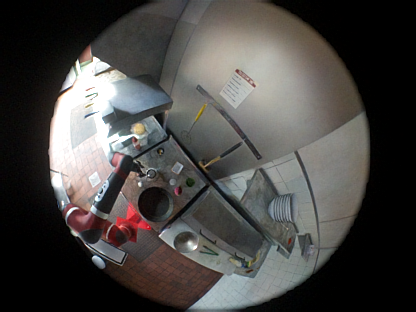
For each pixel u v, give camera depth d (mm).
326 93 167
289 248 457
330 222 285
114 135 771
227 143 688
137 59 406
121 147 783
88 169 879
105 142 649
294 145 386
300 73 207
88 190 760
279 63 239
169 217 735
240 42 266
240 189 886
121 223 533
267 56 250
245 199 454
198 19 242
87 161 902
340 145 194
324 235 334
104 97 339
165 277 696
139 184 699
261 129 475
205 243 740
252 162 629
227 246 687
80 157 812
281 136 417
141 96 491
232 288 617
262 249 974
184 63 510
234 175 831
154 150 933
